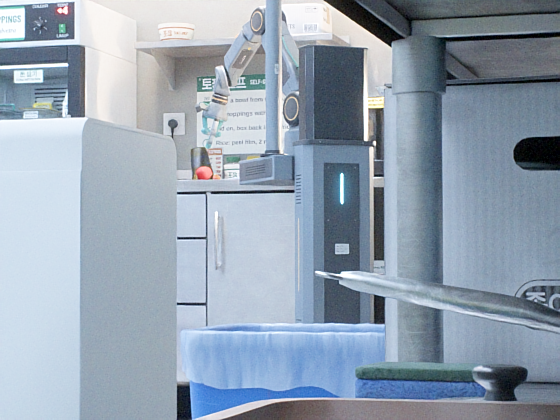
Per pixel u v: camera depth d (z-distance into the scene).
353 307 4.647
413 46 1.286
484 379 0.910
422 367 1.049
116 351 2.995
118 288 3.009
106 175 2.958
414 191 1.285
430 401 0.794
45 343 2.845
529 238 1.341
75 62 5.416
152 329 3.187
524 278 1.341
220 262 5.268
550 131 1.341
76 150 2.847
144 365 3.139
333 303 4.623
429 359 1.278
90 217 2.879
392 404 0.796
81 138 2.846
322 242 4.620
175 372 3.318
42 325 2.849
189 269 5.299
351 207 4.658
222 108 5.324
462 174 1.360
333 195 4.637
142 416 3.125
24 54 5.474
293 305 5.188
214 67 5.907
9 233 2.876
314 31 5.564
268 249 5.221
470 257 1.355
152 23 5.987
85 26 5.458
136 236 3.106
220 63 5.900
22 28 5.475
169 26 5.695
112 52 5.704
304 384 1.886
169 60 5.888
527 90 1.347
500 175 1.351
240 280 5.245
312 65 4.651
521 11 1.256
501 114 1.353
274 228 5.218
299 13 5.578
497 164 1.352
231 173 5.566
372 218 4.704
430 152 1.286
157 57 5.758
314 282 4.604
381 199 5.699
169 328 3.285
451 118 1.365
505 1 1.209
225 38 5.597
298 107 4.862
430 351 1.279
